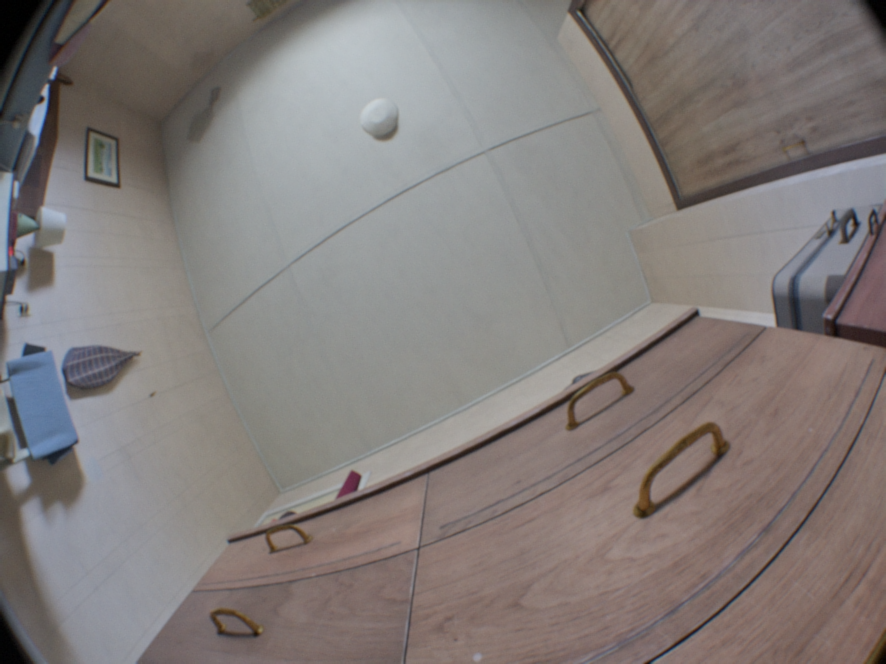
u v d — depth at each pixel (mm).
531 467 418
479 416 1980
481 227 2083
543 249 2102
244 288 2125
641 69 1344
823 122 409
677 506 219
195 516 1383
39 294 587
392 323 2169
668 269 1763
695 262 1460
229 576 435
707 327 454
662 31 991
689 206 1566
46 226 543
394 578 323
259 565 451
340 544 441
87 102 784
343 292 2138
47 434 501
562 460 394
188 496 1402
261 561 464
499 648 187
